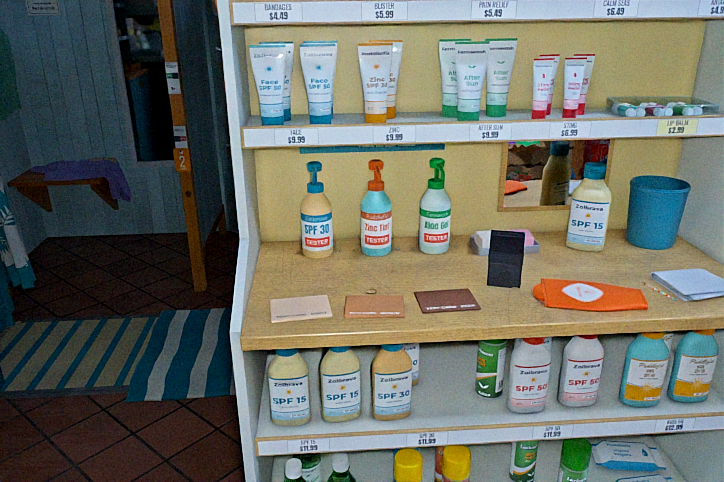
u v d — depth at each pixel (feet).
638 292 3.426
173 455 6.550
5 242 9.201
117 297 9.997
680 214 4.006
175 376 7.808
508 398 3.802
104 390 7.629
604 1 3.272
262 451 3.562
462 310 3.323
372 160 3.885
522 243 3.455
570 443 3.914
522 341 3.677
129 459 6.492
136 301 9.860
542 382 3.715
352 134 3.450
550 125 3.511
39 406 7.359
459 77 3.536
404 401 3.702
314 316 3.261
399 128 3.456
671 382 3.884
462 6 3.231
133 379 7.735
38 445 6.710
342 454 3.843
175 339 8.681
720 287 3.474
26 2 10.818
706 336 3.696
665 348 3.698
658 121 3.548
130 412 7.226
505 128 3.499
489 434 3.633
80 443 6.733
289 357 3.528
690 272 3.664
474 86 3.532
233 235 12.530
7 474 6.306
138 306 9.699
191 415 7.163
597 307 3.290
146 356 8.252
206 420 7.085
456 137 3.499
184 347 8.479
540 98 3.585
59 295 10.085
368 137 3.463
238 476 6.246
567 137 3.546
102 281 10.564
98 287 10.347
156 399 7.409
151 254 11.650
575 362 3.714
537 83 3.566
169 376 7.805
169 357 8.250
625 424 3.677
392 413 3.714
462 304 3.366
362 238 4.038
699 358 3.742
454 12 3.240
